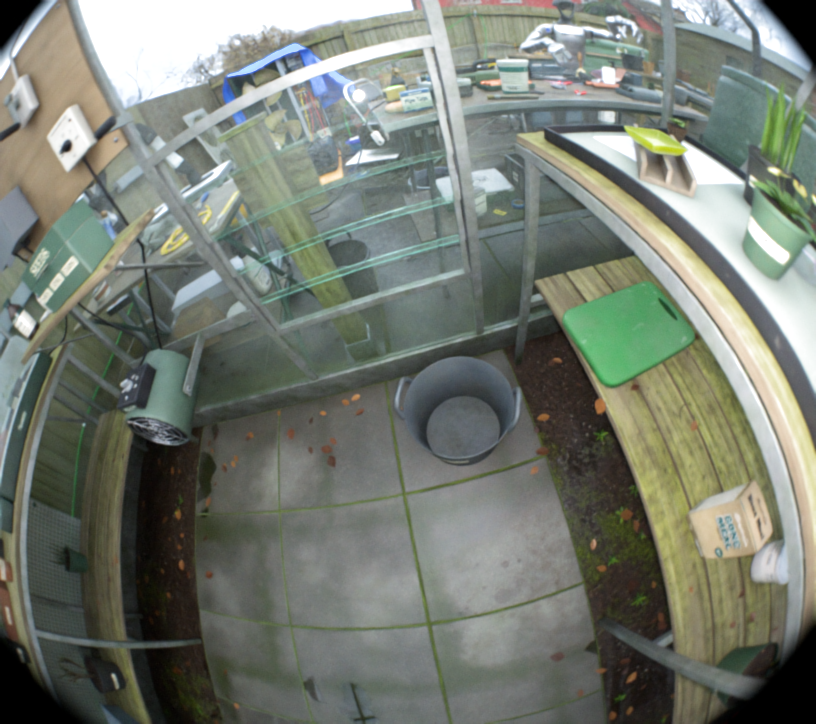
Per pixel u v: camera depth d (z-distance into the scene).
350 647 0.623
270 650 0.624
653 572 0.529
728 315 0.176
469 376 0.966
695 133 2.247
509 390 0.817
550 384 1.003
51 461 0.782
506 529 0.769
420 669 0.548
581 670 0.414
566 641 0.499
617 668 0.368
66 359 0.602
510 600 0.635
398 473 0.955
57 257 0.278
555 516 0.749
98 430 0.944
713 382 0.500
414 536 0.822
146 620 0.663
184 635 0.639
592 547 0.654
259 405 1.180
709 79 1.885
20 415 0.384
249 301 0.757
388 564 0.783
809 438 0.079
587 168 0.360
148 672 0.450
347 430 1.090
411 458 0.976
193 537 0.927
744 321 0.166
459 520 0.822
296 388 1.120
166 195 0.470
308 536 0.881
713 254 0.194
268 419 1.198
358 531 0.865
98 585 0.482
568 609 0.564
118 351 0.778
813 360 0.097
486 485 0.865
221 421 1.248
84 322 0.636
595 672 0.390
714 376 0.506
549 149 0.418
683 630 0.220
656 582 0.504
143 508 1.041
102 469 0.801
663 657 0.183
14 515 0.226
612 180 0.322
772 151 0.129
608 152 0.364
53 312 0.350
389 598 0.715
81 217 0.299
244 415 1.230
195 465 1.138
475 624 0.614
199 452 1.174
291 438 1.117
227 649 0.617
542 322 1.049
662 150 0.279
